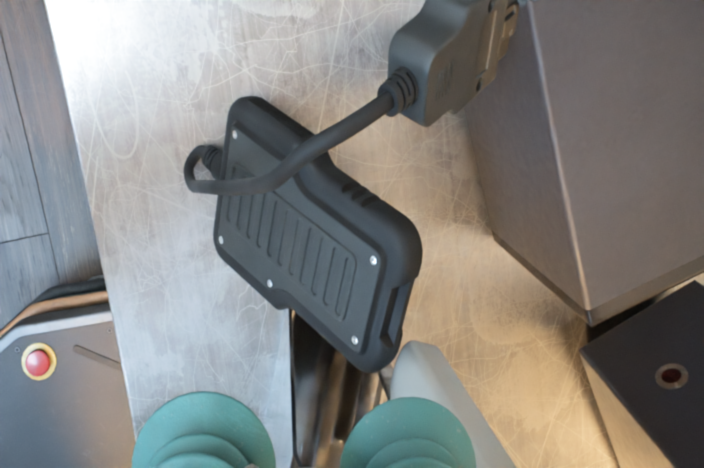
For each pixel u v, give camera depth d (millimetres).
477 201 402
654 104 276
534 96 276
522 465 437
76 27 352
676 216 290
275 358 399
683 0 268
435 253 403
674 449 329
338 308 297
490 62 261
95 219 370
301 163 221
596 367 393
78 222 1204
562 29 261
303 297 311
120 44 356
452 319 413
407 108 238
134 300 381
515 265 413
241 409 139
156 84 362
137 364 387
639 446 369
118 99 361
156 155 369
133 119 364
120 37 356
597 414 439
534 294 418
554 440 438
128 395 390
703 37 273
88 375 995
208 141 371
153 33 358
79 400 1000
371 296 282
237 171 328
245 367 397
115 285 378
